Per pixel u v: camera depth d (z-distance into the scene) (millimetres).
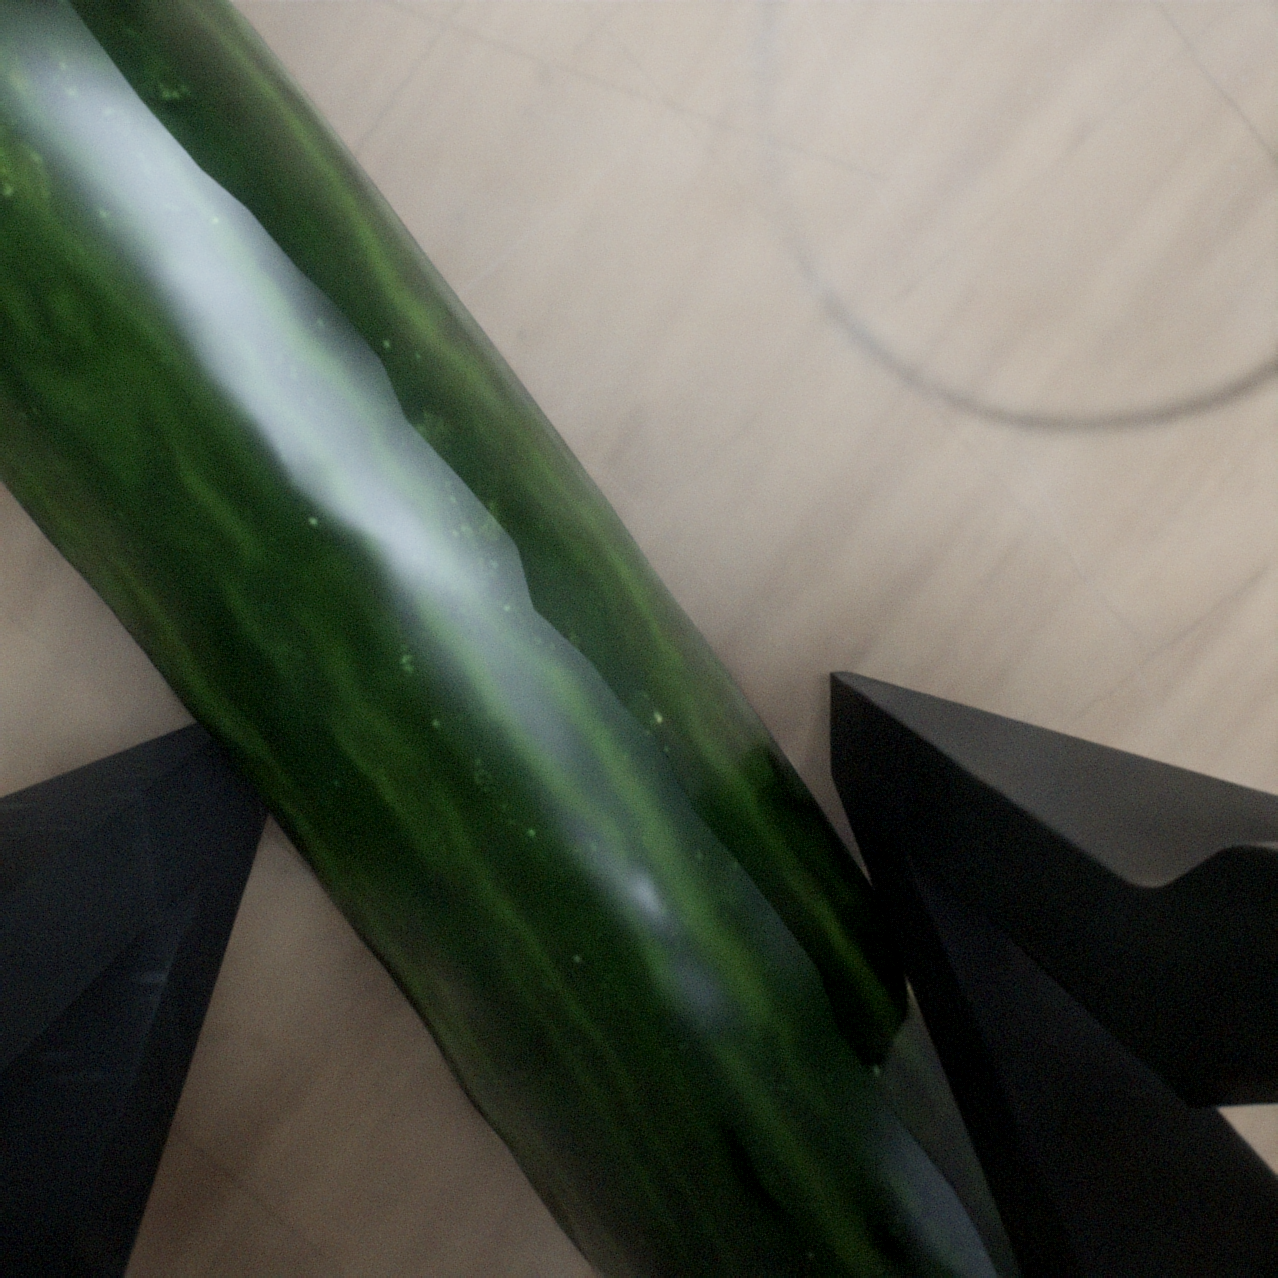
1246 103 137
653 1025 108
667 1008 107
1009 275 139
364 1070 149
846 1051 111
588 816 105
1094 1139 99
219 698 110
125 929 105
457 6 129
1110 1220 95
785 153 134
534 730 104
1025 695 147
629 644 108
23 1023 90
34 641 137
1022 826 94
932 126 135
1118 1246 94
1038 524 144
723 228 135
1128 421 143
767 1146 110
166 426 98
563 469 110
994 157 136
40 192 93
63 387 99
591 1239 121
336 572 100
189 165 94
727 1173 110
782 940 110
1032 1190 98
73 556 110
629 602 109
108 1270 102
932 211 137
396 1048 149
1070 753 105
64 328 97
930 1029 115
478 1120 151
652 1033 108
